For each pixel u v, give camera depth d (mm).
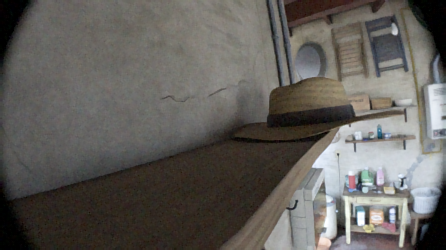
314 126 342
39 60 194
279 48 805
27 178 176
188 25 401
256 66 652
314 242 738
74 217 116
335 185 2962
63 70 215
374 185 2462
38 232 95
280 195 132
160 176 201
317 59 2738
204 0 454
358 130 2711
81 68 232
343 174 2882
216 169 198
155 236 88
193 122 387
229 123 490
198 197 130
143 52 309
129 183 188
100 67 252
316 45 2898
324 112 345
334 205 2636
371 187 2460
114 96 266
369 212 2701
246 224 90
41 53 195
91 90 241
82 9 234
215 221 96
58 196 166
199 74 415
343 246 2489
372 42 2458
